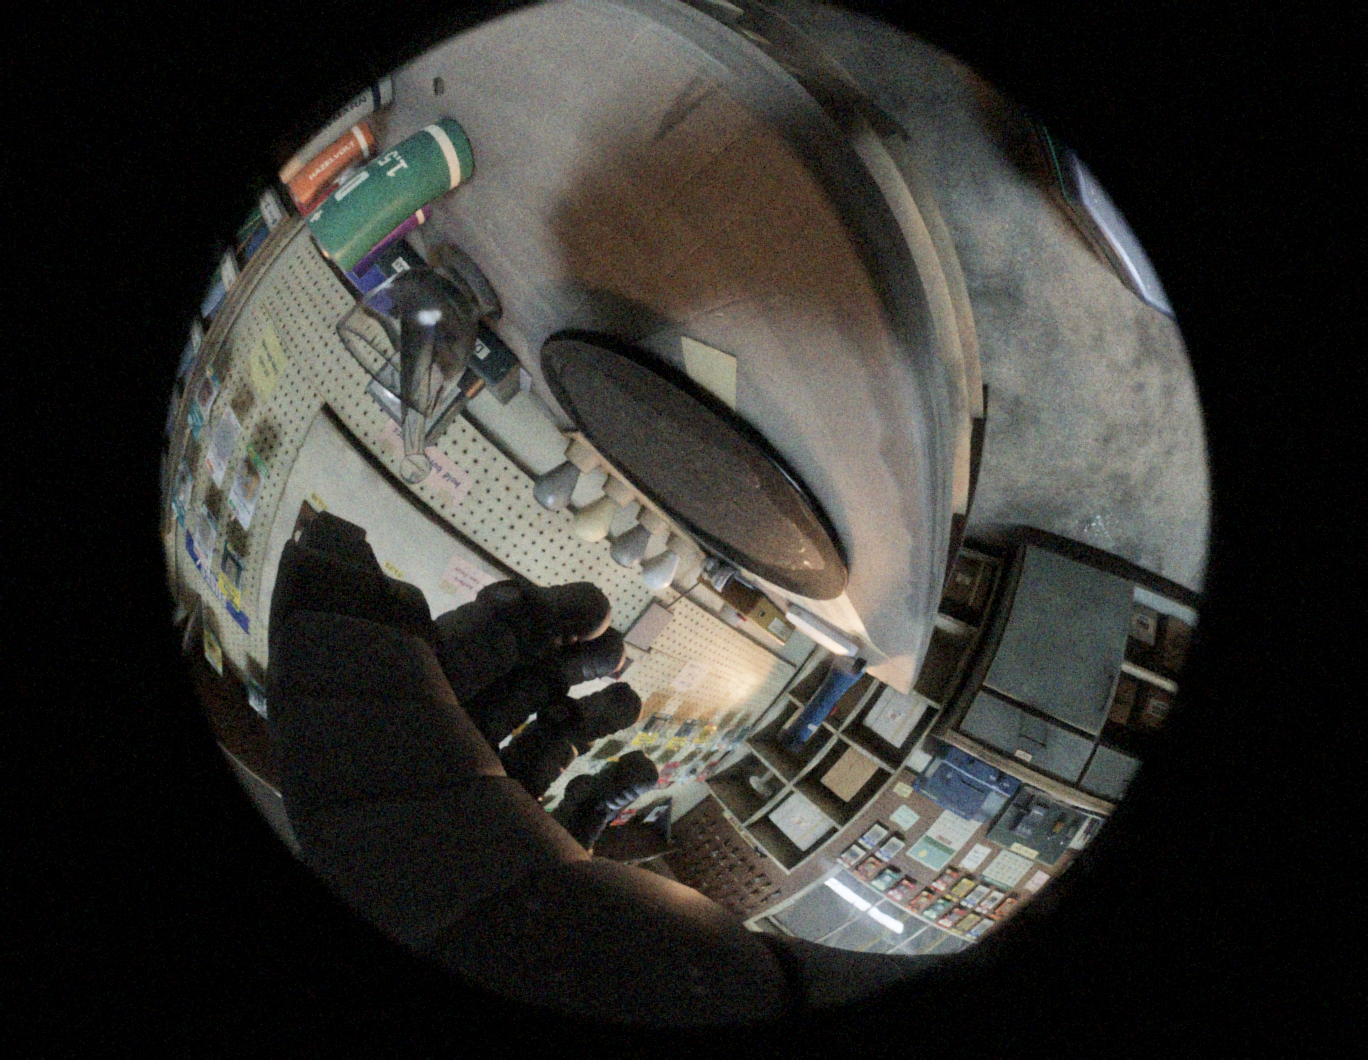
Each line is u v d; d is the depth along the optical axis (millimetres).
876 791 672
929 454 57
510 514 475
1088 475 330
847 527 111
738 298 57
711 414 109
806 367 62
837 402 65
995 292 328
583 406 230
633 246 58
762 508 156
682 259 55
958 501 443
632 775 57
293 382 167
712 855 915
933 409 55
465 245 96
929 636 192
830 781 798
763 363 71
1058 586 460
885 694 940
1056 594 456
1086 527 395
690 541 470
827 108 78
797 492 104
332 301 173
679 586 732
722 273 53
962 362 259
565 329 128
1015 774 233
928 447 56
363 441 296
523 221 64
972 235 262
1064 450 394
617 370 128
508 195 52
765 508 153
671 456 188
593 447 354
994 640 594
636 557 468
